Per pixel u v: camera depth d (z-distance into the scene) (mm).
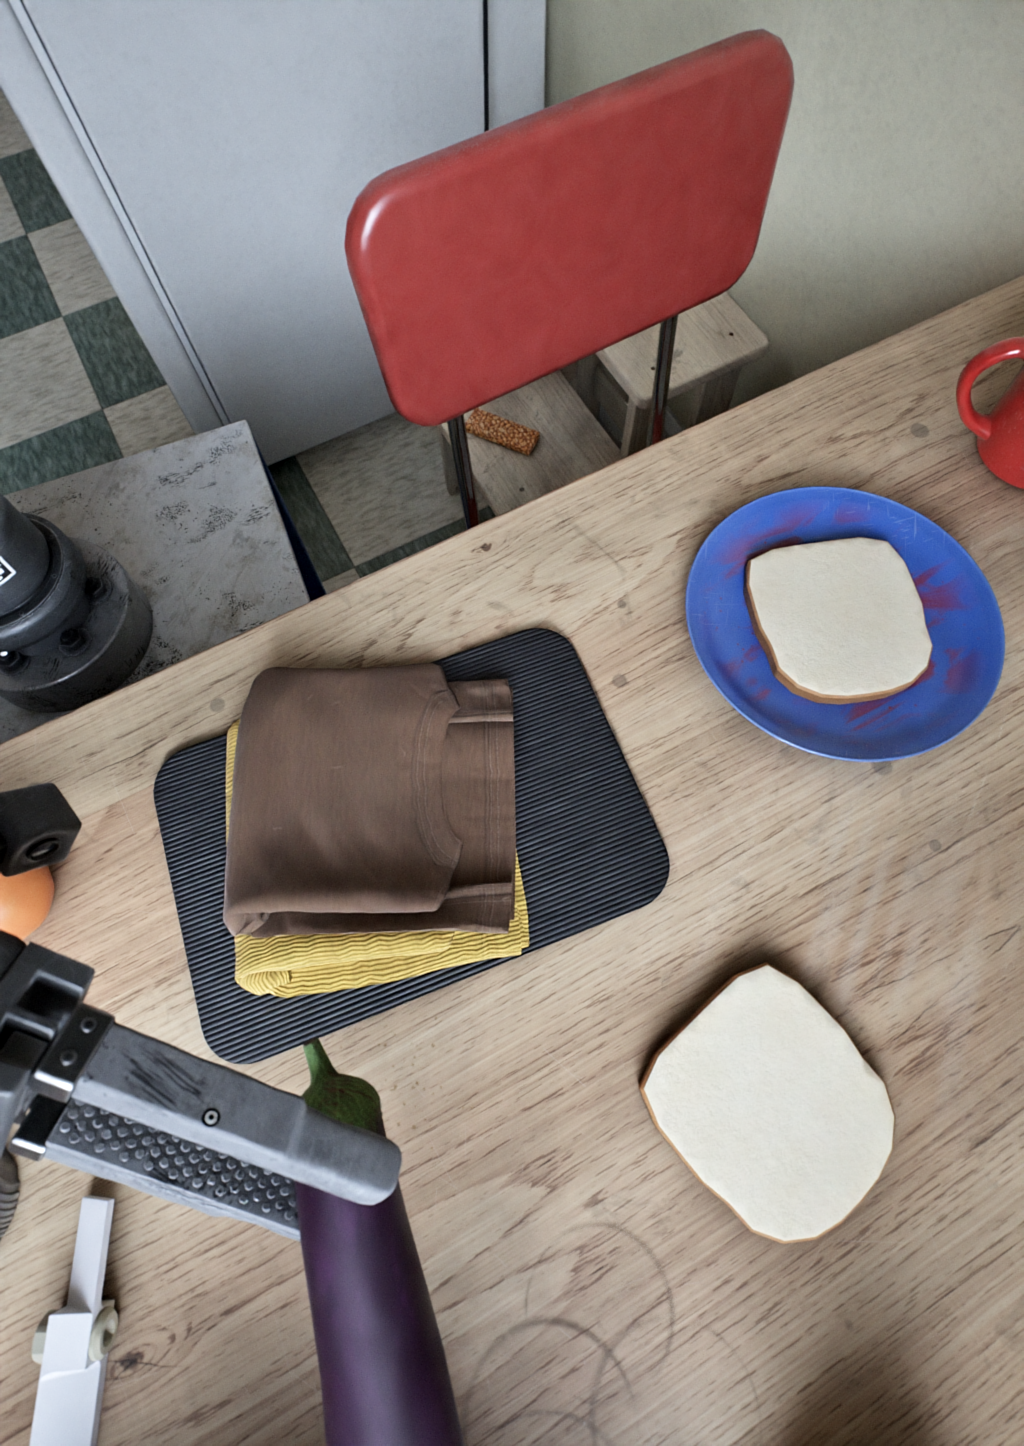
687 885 435
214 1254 372
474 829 439
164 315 1123
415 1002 414
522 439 1195
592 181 566
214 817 449
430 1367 233
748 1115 380
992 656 466
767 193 661
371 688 461
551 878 433
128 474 733
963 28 627
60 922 432
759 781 458
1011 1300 360
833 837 444
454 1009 412
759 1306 361
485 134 517
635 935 425
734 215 659
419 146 1099
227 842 419
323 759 441
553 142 529
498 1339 357
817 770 460
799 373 980
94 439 1529
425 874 420
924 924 425
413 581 514
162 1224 377
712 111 573
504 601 507
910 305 789
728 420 562
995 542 519
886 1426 343
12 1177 381
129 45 855
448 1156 386
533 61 1079
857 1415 345
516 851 436
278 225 1094
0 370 1602
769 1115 380
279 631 501
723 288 718
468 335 613
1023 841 442
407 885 411
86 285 1693
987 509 529
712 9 844
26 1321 363
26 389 1581
